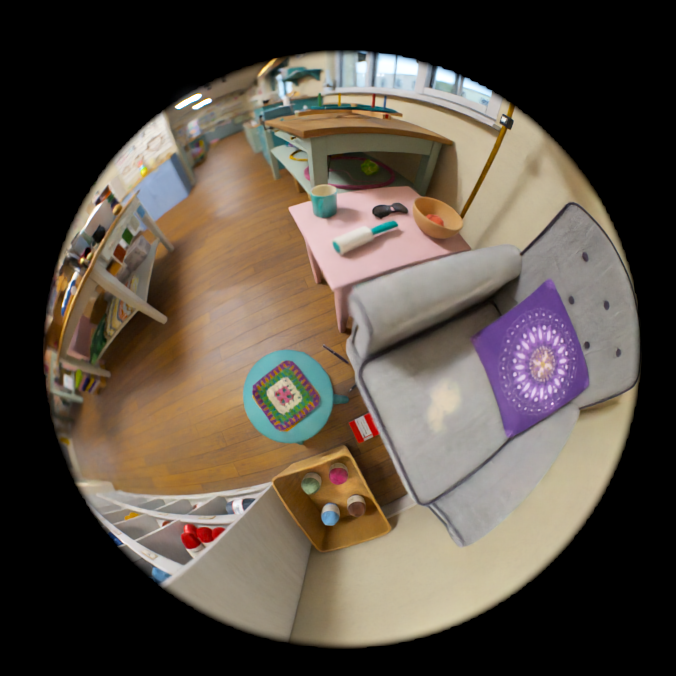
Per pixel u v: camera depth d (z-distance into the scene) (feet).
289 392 1.953
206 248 3.632
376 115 1.043
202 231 3.837
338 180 2.455
